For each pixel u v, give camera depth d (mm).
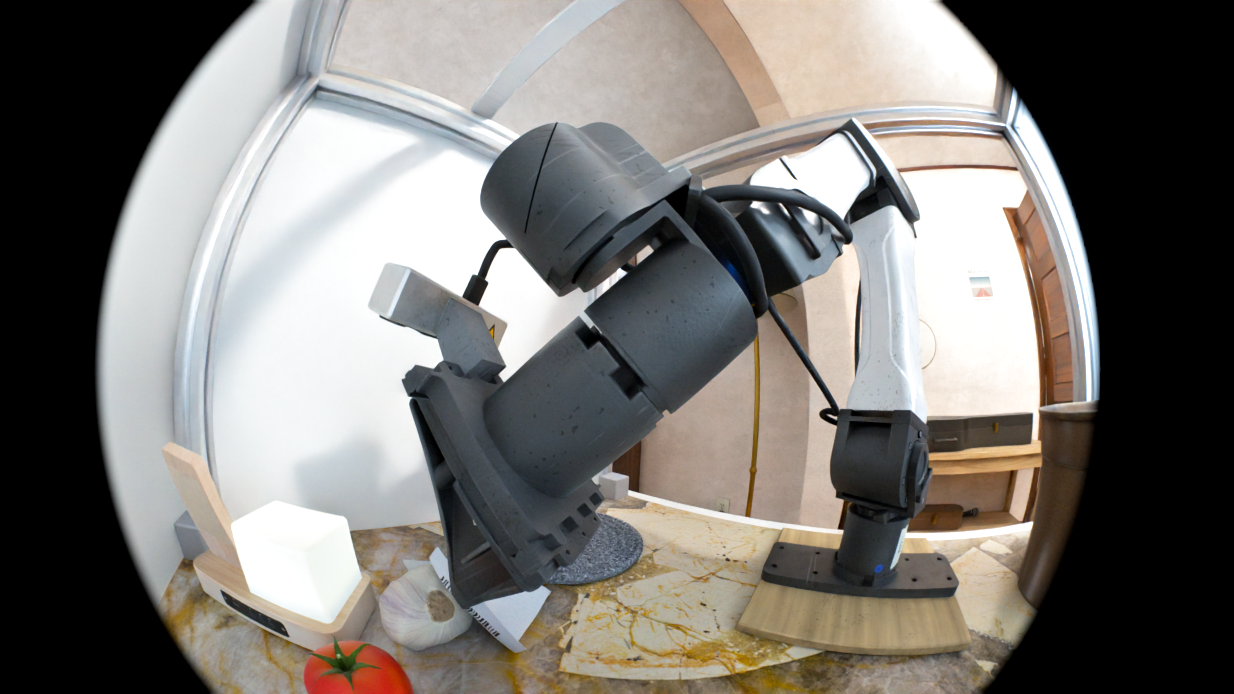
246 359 155
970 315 741
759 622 141
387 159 257
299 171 172
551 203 88
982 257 611
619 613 181
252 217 140
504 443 100
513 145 84
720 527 333
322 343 225
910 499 117
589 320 520
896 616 86
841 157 144
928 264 948
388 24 435
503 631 115
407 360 301
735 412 1293
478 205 365
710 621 162
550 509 100
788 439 1096
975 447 561
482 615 121
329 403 230
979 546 86
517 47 777
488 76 927
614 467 1504
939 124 105
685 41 723
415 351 309
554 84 1030
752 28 557
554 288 116
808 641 108
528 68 241
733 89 945
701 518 368
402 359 296
